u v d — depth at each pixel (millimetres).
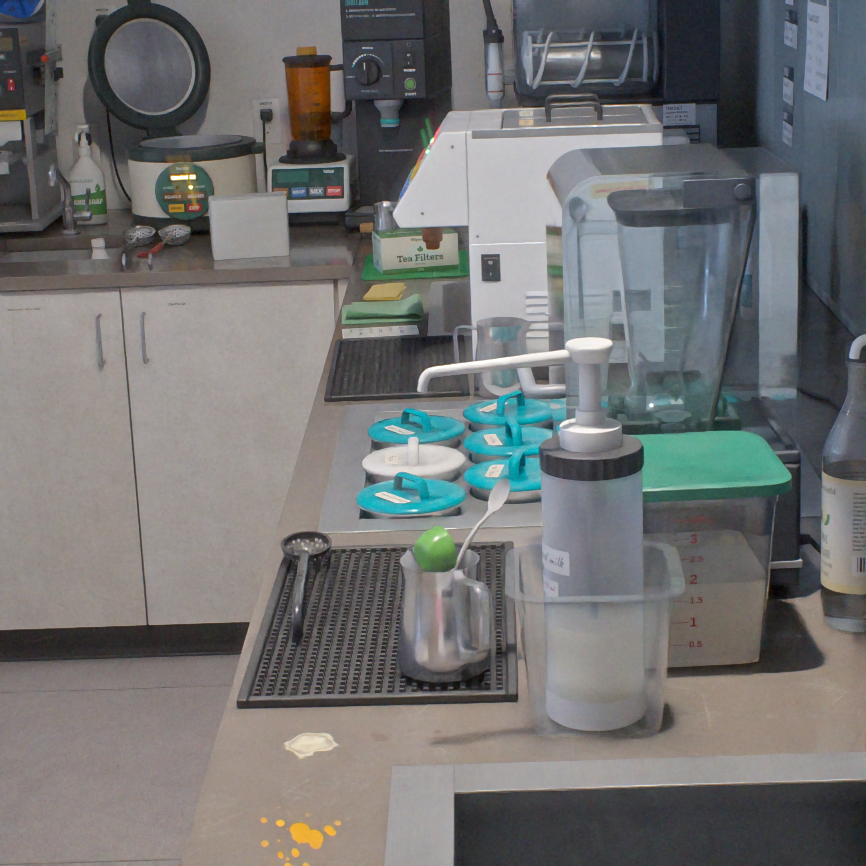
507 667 1928
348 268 4173
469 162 3002
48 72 4762
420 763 1743
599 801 1683
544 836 1692
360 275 4046
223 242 4281
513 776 1706
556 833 1691
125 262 4203
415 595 1884
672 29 4230
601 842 1693
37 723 4163
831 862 1695
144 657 4507
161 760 3956
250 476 4320
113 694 4301
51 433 4300
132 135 5053
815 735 1767
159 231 4502
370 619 2091
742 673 1914
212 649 4504
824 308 3547
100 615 4411
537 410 2868
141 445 4304
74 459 4315
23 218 4754
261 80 5011
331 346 3406
